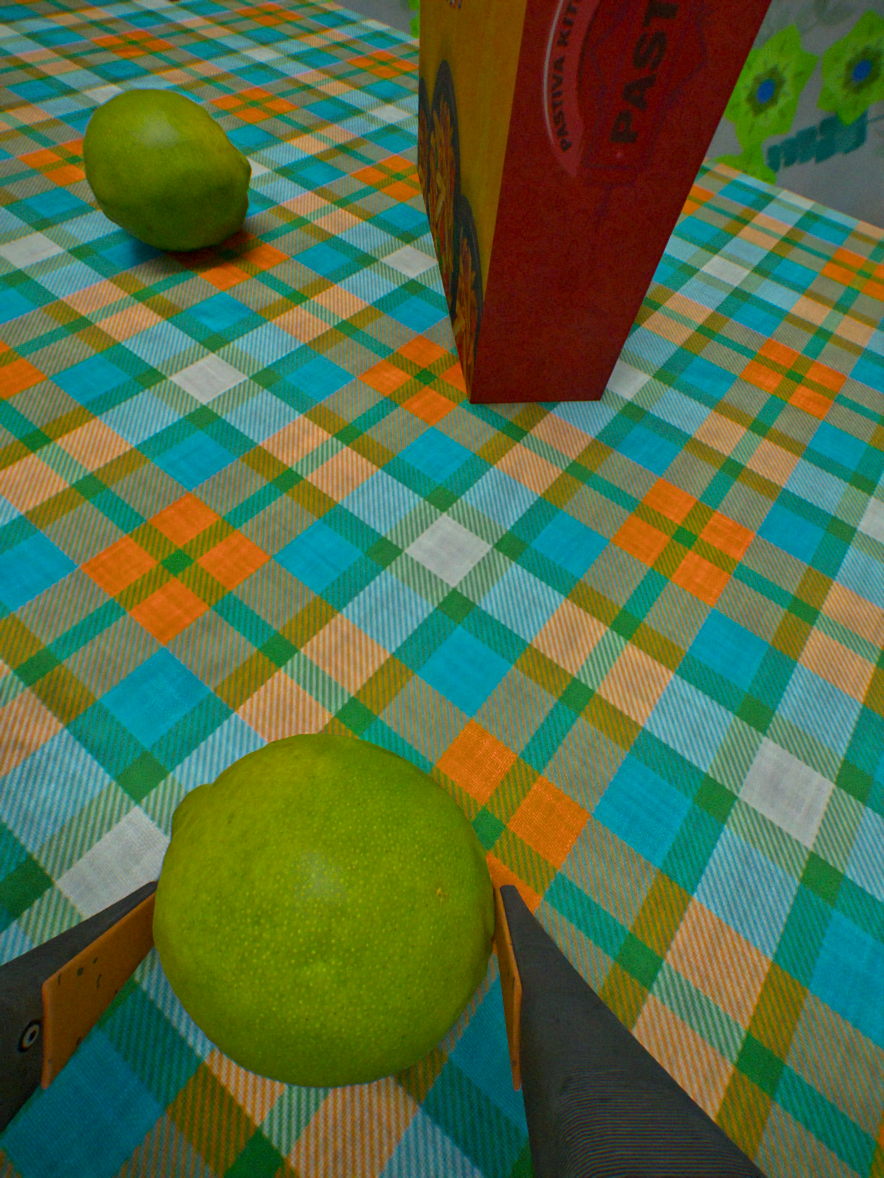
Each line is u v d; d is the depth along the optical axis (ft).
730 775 0.480
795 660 0.546
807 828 0.463
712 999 0.394
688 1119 0.164
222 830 0.269
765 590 0.588
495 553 0.578
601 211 0.496
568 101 0.418
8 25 1.167
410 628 0.523
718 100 0.431
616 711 0.500
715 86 0.422
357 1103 0.347
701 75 0.415
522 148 0.442
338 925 0.243
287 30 1.314
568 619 0.545
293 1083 0.255
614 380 0.747
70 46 1.142
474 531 0.591
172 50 1.184
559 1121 0.169
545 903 0.415
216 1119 0.337
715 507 0.644
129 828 0.413
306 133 1.042
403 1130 0.343
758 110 1.064
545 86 0.407
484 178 0.515
